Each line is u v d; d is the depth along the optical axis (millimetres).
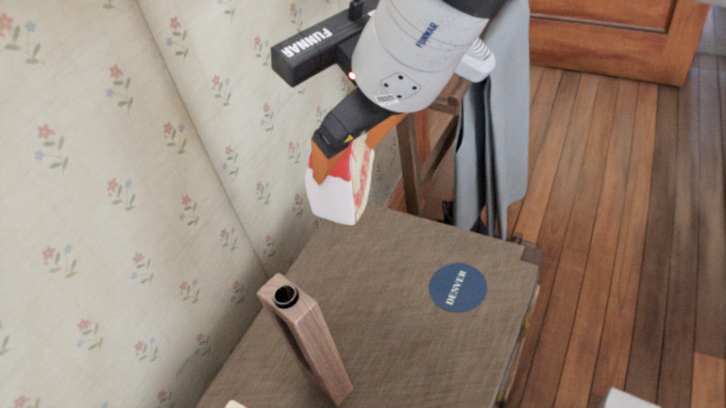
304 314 523
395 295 800
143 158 649
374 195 1421
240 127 821
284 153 959
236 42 764
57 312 571
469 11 288
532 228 1630
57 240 553
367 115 407
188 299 792
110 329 653
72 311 591
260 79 840
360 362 730
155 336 738
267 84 861
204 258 809
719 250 1452
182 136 706
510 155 1172
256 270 957
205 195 779
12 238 501
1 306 503
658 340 1298
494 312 752
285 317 524
